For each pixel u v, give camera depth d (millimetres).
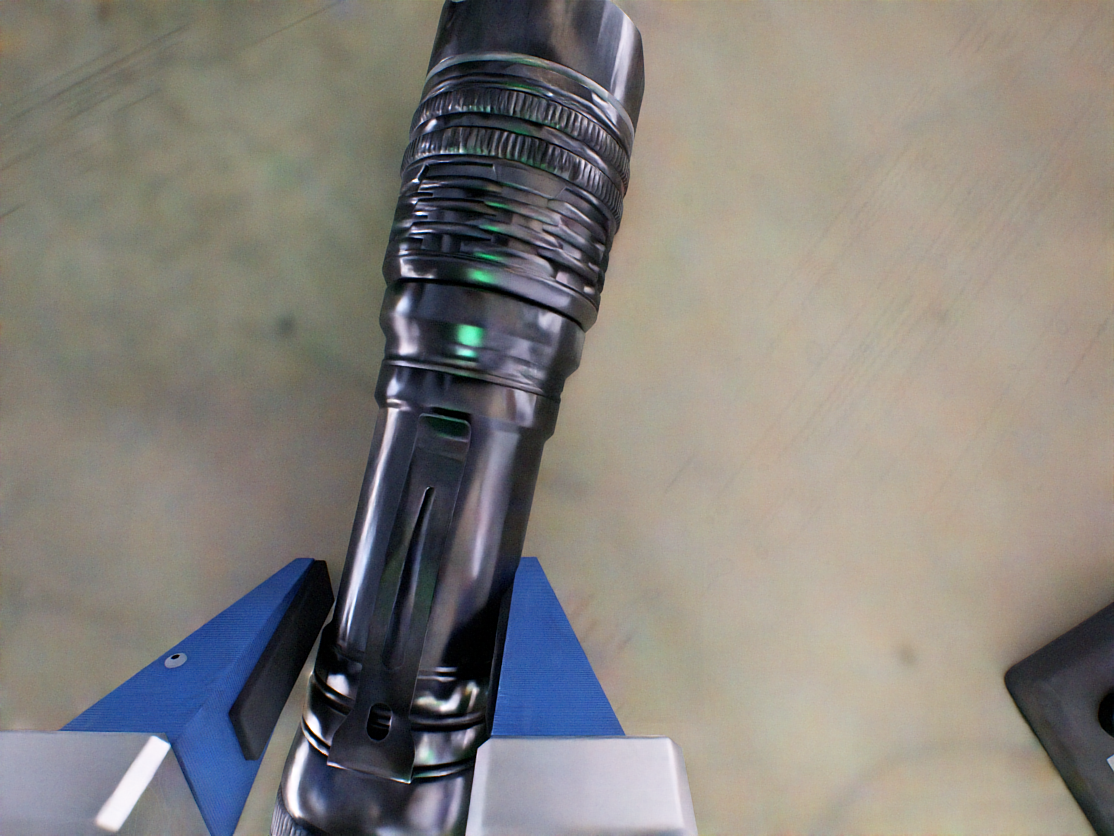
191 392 125
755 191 126
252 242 128
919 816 113
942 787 114
